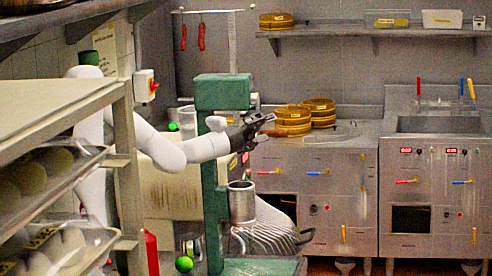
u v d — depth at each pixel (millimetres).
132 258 1149
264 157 4377
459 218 4212
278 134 2272
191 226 2980
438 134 4190
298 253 2875
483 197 4149
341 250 4421
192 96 5193
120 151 1107
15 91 1033
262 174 4407
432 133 4220
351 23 4820
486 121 4149
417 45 4764
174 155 2023
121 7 2212
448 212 4209
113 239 1077
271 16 4582
